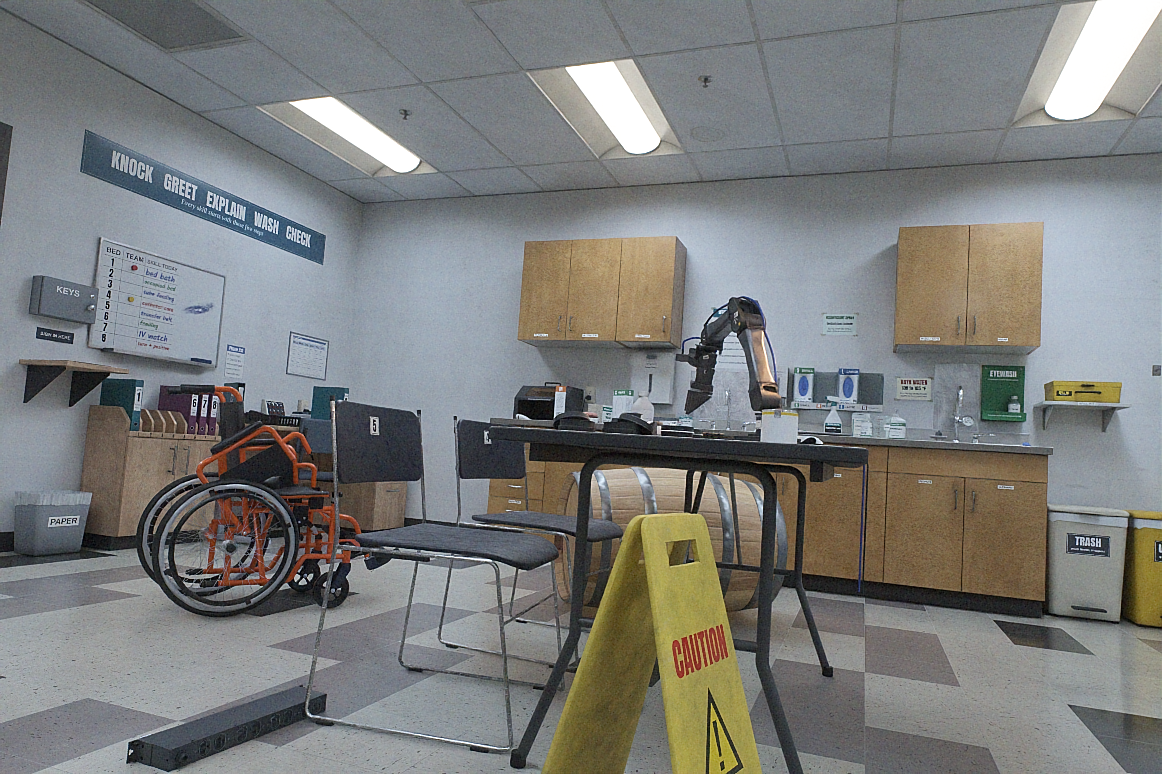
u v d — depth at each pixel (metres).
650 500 3.193
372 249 6.372
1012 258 4.377
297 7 3.558
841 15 3.326
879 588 4.293
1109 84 3.802
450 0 3.416
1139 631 3.835
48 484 4.058
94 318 4.168
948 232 4.510
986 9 3.214
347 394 5.201
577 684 1.107
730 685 1.179
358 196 6.274
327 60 4.040
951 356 4.743
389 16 3.579
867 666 2.762
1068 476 4.465
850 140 4.564
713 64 3.809
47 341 4.024
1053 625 3.836
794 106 4.190
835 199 5.078
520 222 5.901
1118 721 2.311
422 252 6.194
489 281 5.950
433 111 4.571
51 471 4.071
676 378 5.351
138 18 3.758
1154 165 4.454
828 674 2.579
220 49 4.002
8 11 3.765
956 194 4.818
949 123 4.264
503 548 1.925
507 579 4.074
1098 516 4.050
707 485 3.331
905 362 4.834
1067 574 4.085
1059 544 4.104
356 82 4.267
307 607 3.084
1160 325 4.373
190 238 4.840
